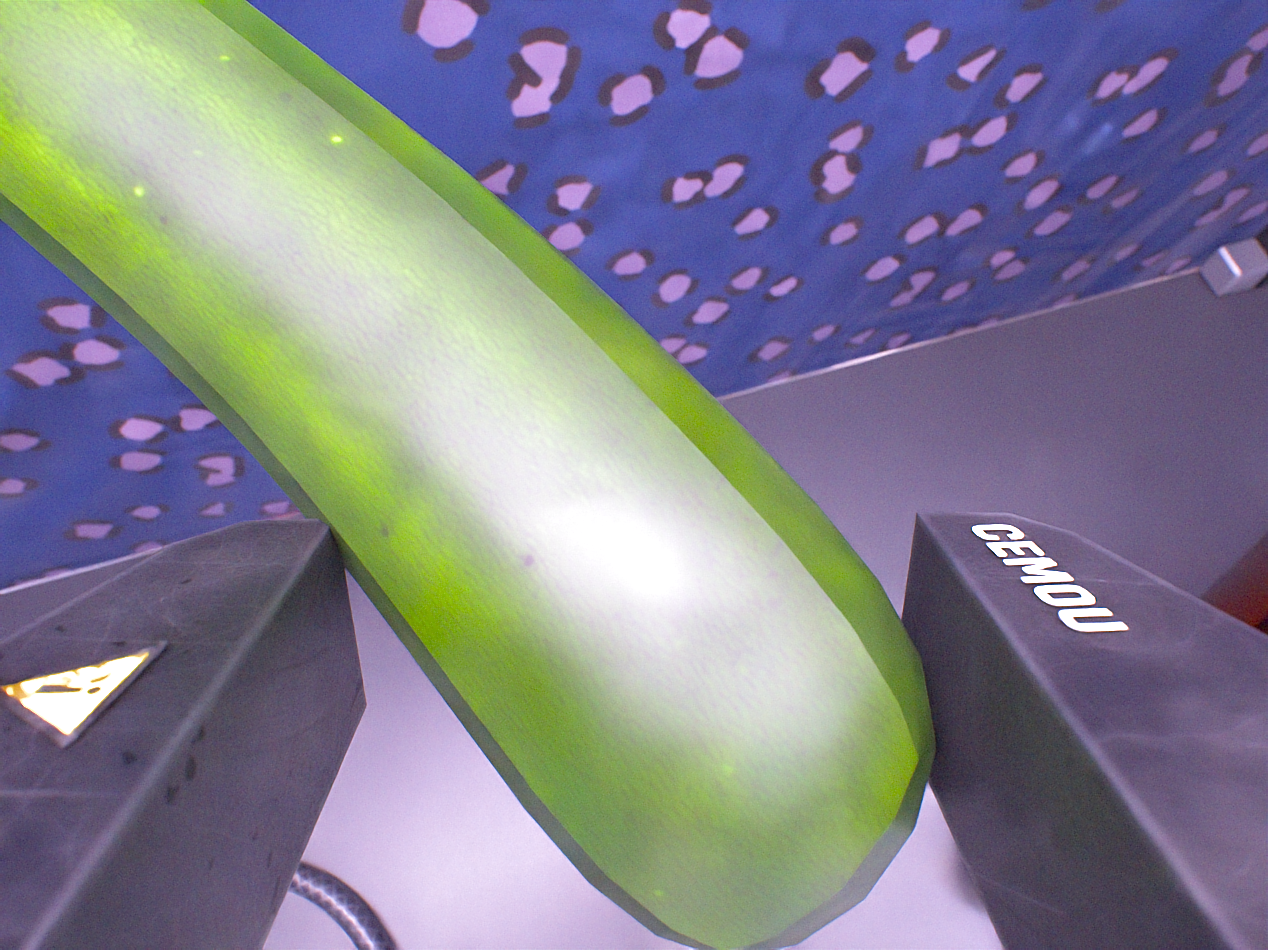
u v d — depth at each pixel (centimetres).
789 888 7.5
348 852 33.3
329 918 32.4
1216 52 28.5
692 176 26.5
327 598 9.1
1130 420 39.9
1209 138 32.9
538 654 7.9
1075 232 36.4
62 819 5.4
